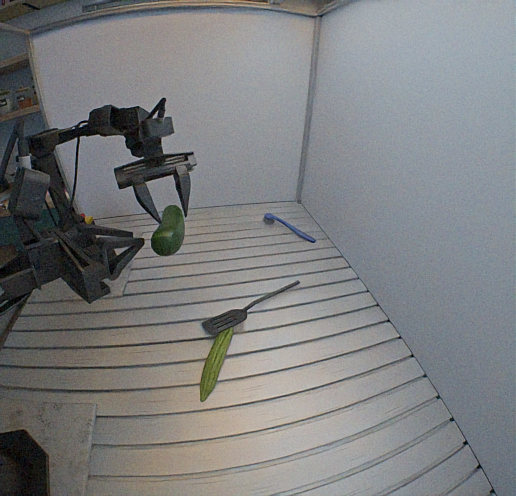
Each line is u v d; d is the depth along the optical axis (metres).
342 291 0.642
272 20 0.638
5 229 1.029
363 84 0.532
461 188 0.329
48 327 0.494
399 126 0.448
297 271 0.711
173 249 0.306
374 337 0.514
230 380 0.447
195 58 0.678
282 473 0.296
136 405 0.378
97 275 0.196
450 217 0.360
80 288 0.200
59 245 0.203
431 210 0.403
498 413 0.242
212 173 0.960
